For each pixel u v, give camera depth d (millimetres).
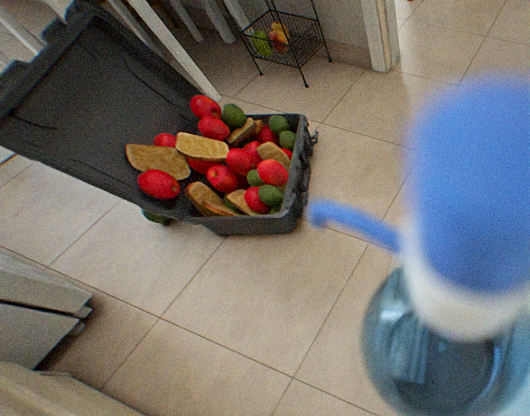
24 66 521
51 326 630
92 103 634
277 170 736
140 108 722
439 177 74
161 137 704
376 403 630
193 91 826
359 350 680
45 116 561
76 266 774
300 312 721
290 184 784
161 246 803
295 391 641
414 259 128
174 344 685
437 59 1209
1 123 507
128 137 686
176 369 660
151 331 698
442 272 113
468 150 74
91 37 655
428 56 1218
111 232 823
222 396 636
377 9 976
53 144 565
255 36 1030
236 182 777
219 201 783
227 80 1138
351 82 1137
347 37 1101
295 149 839
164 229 828
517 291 124
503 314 131
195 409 624
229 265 778
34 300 591
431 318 168
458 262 97
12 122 521
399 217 850
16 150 495
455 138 76
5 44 1243
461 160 74
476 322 141
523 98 83
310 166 919
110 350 678
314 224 242
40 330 615
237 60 1199
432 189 76
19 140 525
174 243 807
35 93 554
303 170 905
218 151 751
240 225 769
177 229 828
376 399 634
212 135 793
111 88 673
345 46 1129
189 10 1250
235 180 772
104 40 678
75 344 684
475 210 71
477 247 82
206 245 805
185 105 834
